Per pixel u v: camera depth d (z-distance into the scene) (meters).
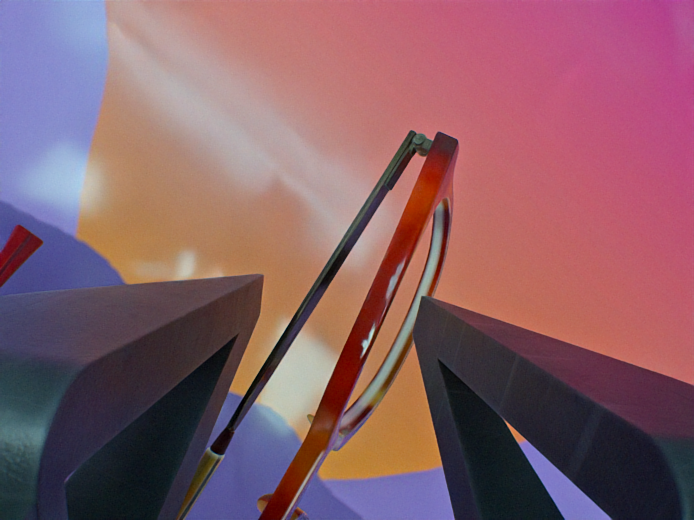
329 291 0.268
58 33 0.244
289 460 0.271
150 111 0.251
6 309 0.056
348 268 0.268
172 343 0.065
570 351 0.077
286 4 0.255
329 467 0.274
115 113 0.249
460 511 0.086
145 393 0.059
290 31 0.256
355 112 0.263
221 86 0.254
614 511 0.050
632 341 0.290
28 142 0.246
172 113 0.252
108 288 0.075
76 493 0.074
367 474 0.277
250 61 0.255
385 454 0.277
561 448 0.060
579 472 0.056
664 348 0.292
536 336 0.086
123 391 0.053
